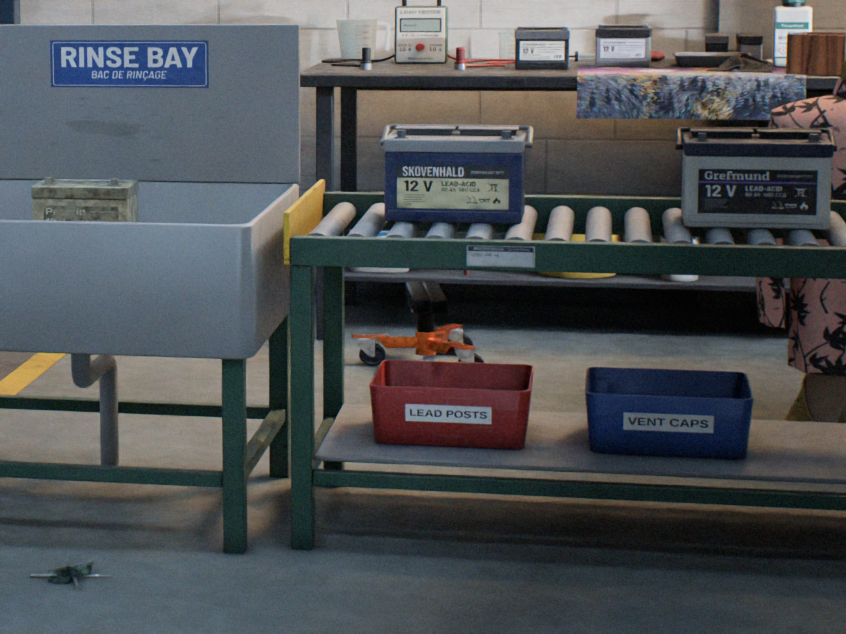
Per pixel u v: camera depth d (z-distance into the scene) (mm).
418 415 4220
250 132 4665
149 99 4705
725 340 6156
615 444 4144
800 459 4095
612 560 4080
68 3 7036
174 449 4975
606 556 4106
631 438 4135
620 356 5953
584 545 4179
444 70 6184
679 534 4245
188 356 4098
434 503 4491
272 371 4682
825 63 5803
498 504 4477
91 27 4712
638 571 4010
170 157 4713
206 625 3735
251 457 4267
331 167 6159
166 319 4097
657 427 4118
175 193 4722
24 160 4790
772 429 4335
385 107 6849
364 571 4031
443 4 6762
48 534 4300
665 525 4308
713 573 3992
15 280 4154
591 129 6713
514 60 6512
